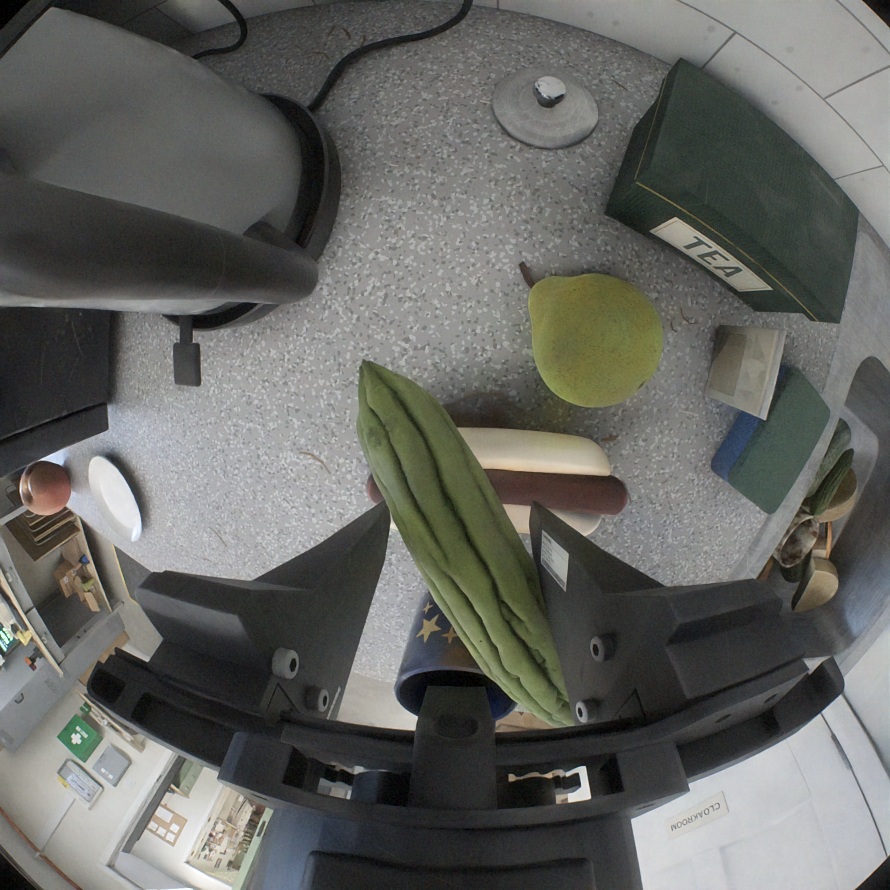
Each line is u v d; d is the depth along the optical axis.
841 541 0.372
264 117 0.113
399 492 0.100
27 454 0.152
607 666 0.062
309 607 0.067
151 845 1.517
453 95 0.155
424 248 0.193
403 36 0.133
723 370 0.176
